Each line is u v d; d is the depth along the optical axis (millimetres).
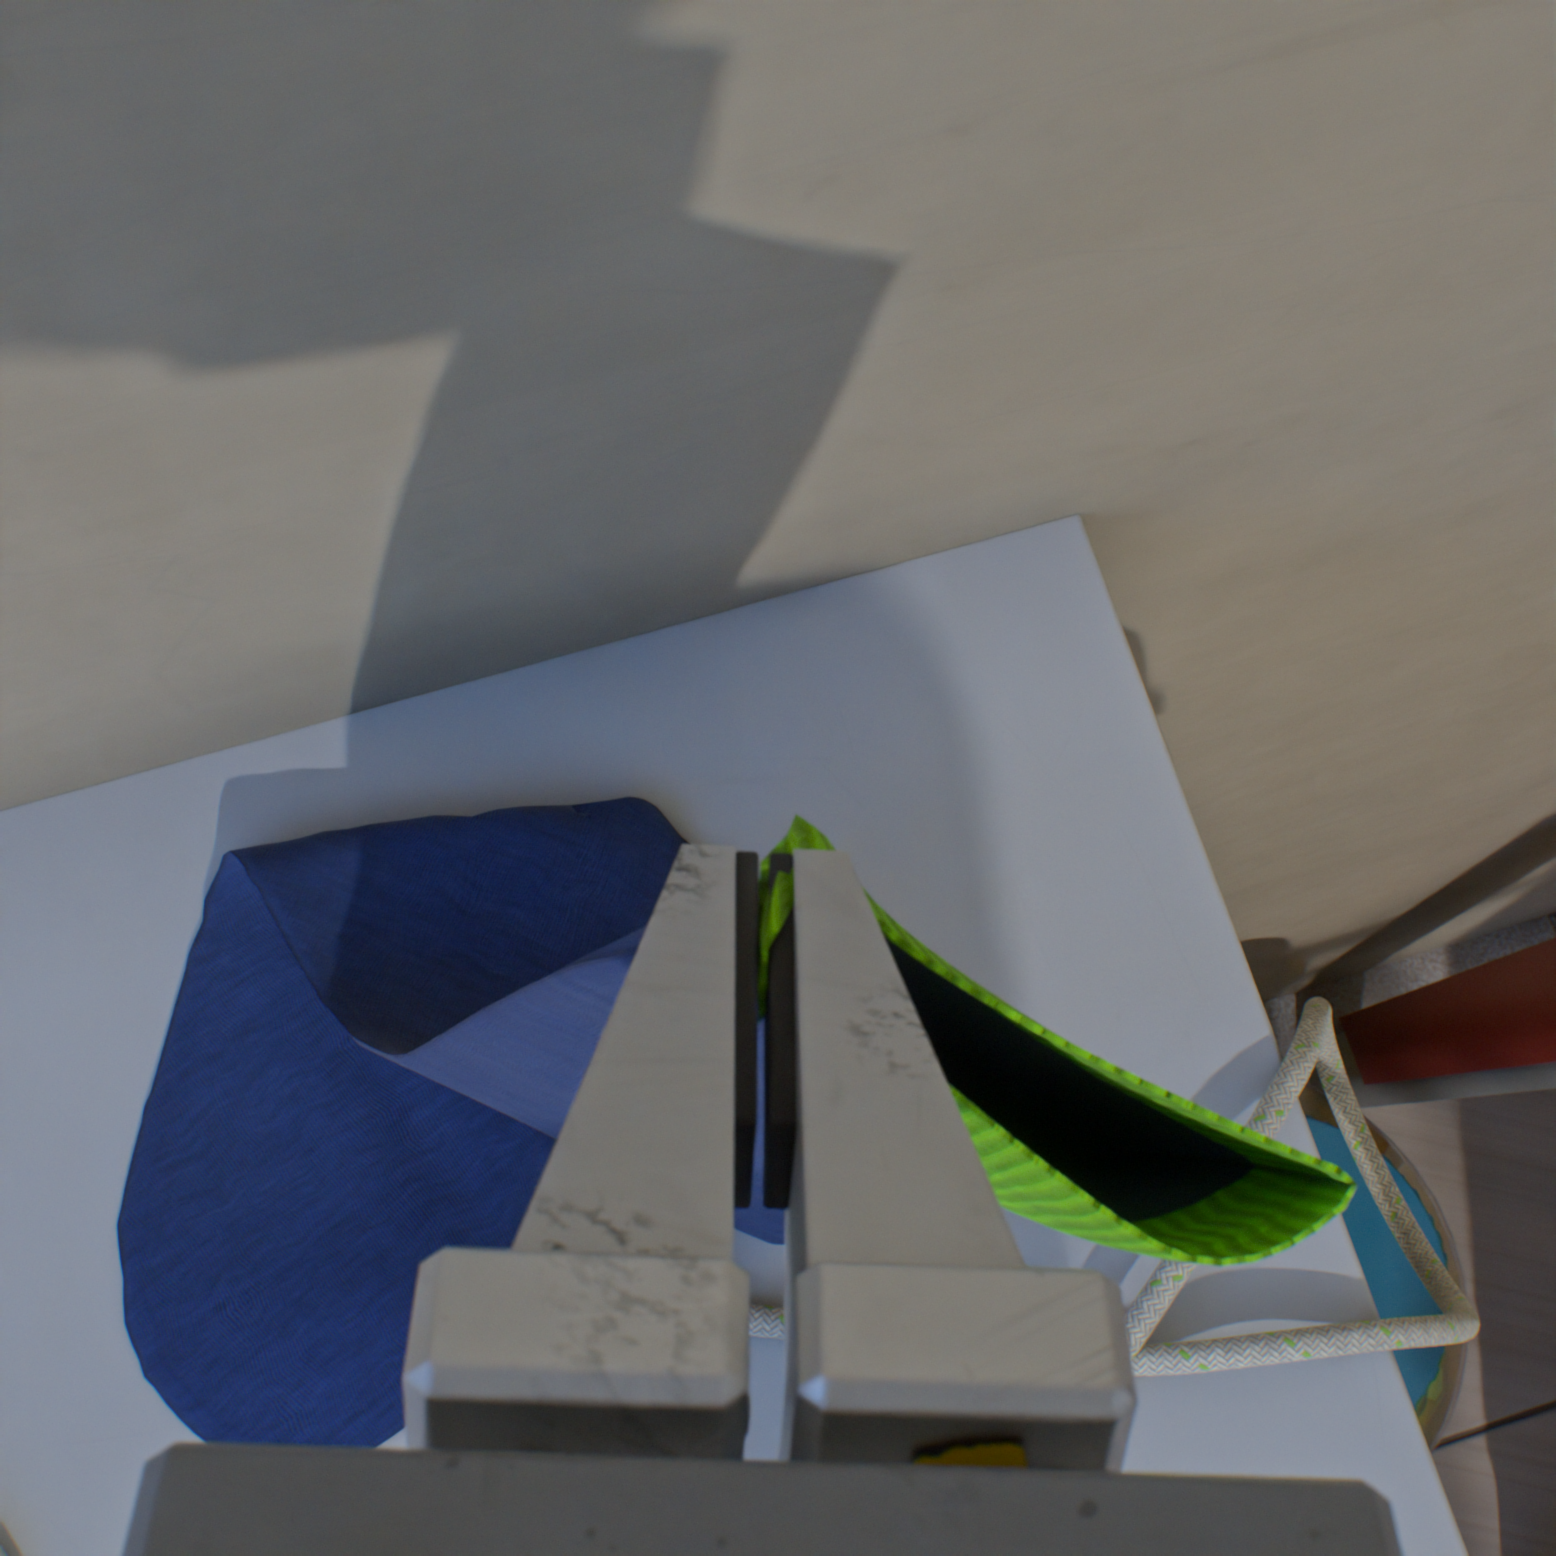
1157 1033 442
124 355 305
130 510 346
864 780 454
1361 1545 138
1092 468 451
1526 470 537
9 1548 407
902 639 462
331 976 419
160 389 316
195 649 401
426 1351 147
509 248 310
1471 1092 1115
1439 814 921
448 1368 146
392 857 433
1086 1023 442
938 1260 161
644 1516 136
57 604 368
